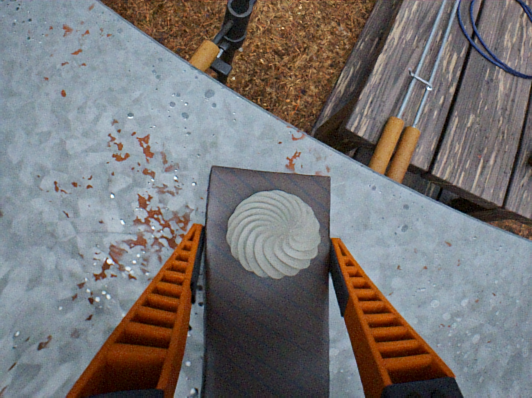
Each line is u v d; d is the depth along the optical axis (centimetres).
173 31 100.1
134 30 21.8
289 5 114.7
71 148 17.4
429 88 59.2
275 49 106.9
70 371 12.4
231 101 21.8
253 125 21.5
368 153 83.2
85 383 6.7
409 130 54.8
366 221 20.6
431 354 9.0
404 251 20.3
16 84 17.7
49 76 18.7
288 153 21.3
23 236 14.0
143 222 17.0
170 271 11.6
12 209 14.4
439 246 20.9
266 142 21.3
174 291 10.7
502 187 56.6
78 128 18.1
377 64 60.7
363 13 121.2
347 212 20.6
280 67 104.9
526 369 17.6
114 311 13.9
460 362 17.0
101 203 16.7
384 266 19.5
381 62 61.1
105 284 14.4
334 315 17.3
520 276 21.0
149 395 6.6
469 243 21.5
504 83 66.4
